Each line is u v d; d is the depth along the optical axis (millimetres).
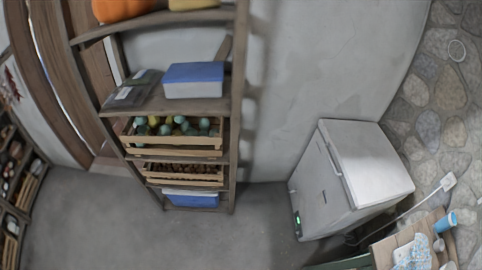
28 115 812
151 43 670
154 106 584
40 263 542
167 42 679
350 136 912
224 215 1364
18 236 517
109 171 1523
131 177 1518
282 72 829
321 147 984
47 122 904
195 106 593
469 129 324
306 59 773
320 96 939
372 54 717
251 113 1020
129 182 1475
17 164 817
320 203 939
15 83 491
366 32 630
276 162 1404
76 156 1289
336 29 644
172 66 640
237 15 357
